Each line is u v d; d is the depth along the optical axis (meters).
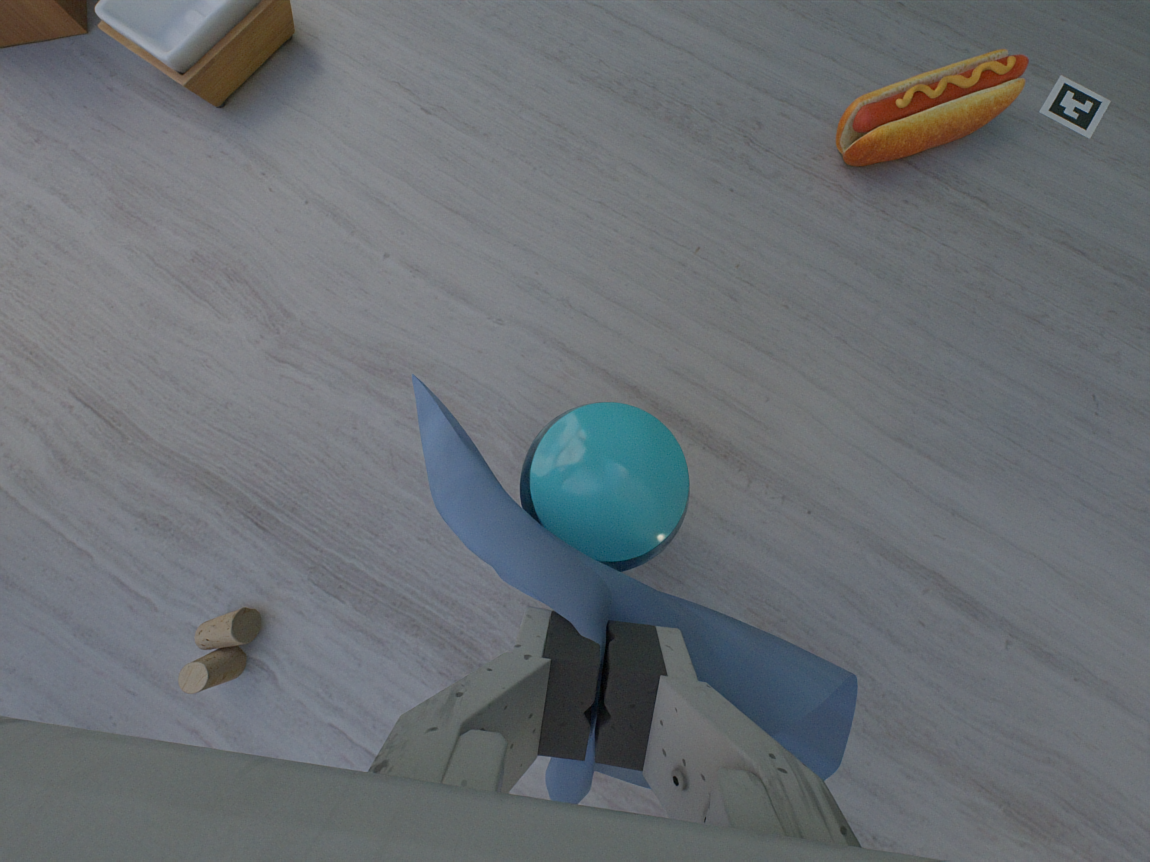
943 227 0.366
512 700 0.061
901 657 0.305
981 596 0.312
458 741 0.050
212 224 0.362
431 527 0.318
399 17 0.402
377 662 0.301
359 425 0.332
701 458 0.329
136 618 0.305
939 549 0.318
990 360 0.345
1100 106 0.390
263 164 0.372
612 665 0.070
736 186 0.372
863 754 0.293
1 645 0.301
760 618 0.309
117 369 0.338
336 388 0.337
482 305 0.350
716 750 0.058
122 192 0.366
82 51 0.392
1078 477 0.329
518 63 0.393
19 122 0.378
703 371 0.342
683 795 0.063
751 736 0.058
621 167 0.375
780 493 0.325
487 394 0.337
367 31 0.399
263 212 0.364
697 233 0.364
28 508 0.318
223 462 0.326
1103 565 0.317
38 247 0.357
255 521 0.318
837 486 0.326
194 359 0.340
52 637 0.303
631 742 0.071
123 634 0.303
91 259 0.355
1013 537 0.320
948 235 0.365
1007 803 0.289
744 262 0.359
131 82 0.386
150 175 0.370
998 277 0.358
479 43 0.397
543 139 0.379
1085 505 0.325
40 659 0.300
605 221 0.365
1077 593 0.313
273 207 0.365
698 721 0.061
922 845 0.284
